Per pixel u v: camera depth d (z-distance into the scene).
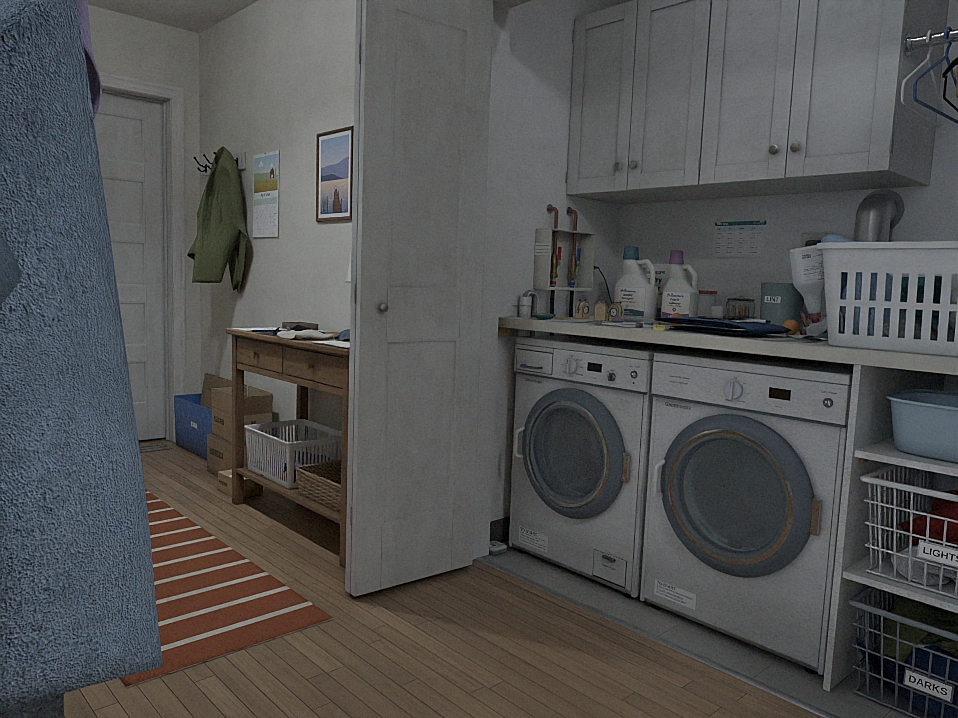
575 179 2.951
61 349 0.722
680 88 2.592
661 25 2.636
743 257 2.843
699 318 2.293
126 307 4.278
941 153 2.335
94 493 0.730
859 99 2.159
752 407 2.084
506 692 1.879
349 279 2.687
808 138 2.273
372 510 2.372
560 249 2.907
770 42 2.347
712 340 2.121
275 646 2.065
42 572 0.681
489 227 2.638
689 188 2.652
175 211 4.292
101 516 0.735
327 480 2.757
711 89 2.496
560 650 2.104
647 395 2.359
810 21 2.244
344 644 2.091
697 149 2.546
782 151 2.327
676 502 2.253
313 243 3.441
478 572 2.643
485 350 2.690
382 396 2.348
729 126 2.463
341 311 3.290
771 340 2.030
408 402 2.427
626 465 2.411
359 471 2.325
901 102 2.114
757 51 2.380
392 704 1.807
